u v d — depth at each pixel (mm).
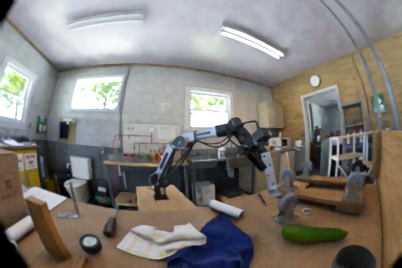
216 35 1616
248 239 228
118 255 120
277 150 2455
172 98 2349
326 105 4873
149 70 2223
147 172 1995
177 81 2426
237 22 1320
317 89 2098
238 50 1980
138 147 1975
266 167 392
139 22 1130
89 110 1637
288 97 2926
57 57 885
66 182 893
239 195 2148
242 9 1072
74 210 193
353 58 1067
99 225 198
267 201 482
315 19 859
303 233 166
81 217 184
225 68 2626
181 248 200
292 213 301
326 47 1307
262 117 2945
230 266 129
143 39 1499
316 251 105
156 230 263
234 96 2894
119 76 1950
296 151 2649
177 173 2202
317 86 2065
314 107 4838
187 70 2536
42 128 905
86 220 185
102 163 1661
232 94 2860
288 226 211
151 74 2233
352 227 97
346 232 88
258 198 534
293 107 2790
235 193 2102
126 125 1933
